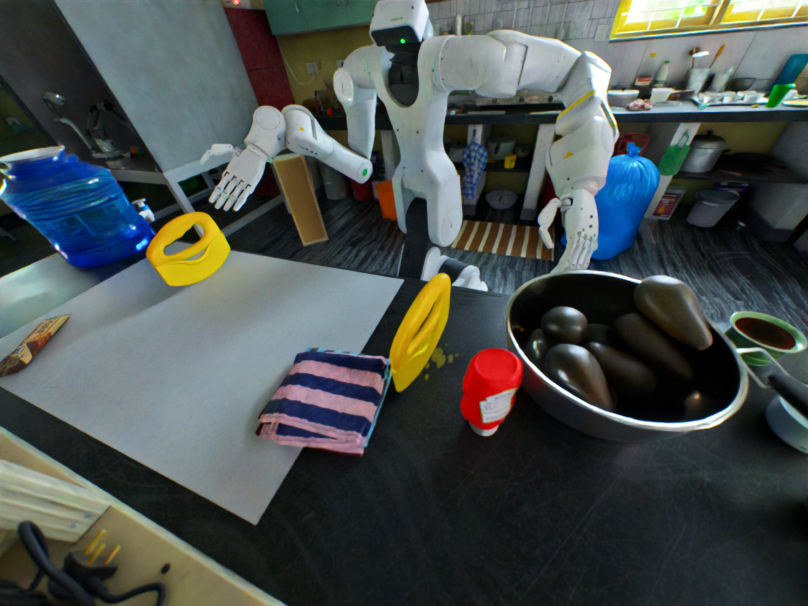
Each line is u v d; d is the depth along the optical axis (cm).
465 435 43.1
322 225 250.4
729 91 207.3
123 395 52.9
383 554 33.7
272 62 280.0
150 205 362.4
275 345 59.3
